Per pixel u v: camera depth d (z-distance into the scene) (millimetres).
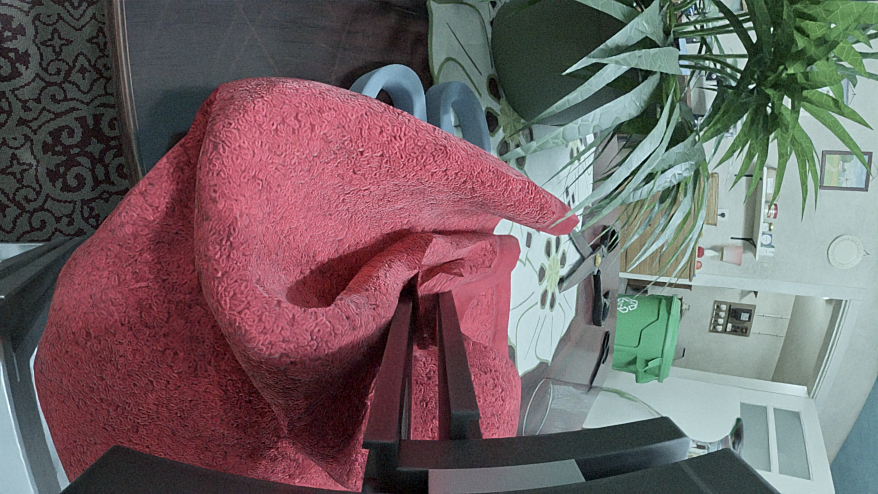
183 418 71
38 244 273
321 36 111
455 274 113
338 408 94
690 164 141
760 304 3507
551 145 103
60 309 57
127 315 63
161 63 71
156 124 73
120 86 65
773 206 1628
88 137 386
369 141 77
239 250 59
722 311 3858
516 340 251
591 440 50
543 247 277
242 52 89
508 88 205
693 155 136
